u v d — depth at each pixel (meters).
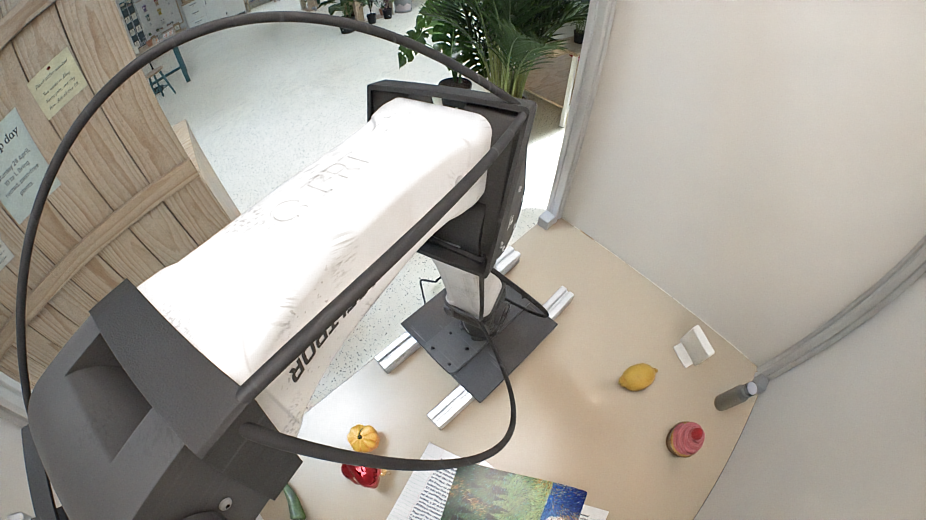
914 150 0.171
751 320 0.531
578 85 0.521
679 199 0.535
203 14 5.120
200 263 0.090
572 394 0.561
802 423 0.330
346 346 1.491
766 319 0.501
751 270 0.486
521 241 0.759
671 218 0.570
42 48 0.284
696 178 0.487
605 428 0.522
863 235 0.287
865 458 0.164
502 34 1.587
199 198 0.914
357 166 0.131
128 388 0.068
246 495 0.077
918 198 0.187
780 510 0.243
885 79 0.169
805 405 0.351
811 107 0.280
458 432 0.526
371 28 0.115
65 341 0.678
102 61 0.452
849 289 0.335
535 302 0.308
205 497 0.060
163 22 4.759
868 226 0.275
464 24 1.796
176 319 0.075
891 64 0.151
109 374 0.066
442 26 1.936
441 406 0.524
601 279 0.700
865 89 0.201
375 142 0.146
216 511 0.064
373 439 0.480
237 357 0.073
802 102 0.287
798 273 0.409
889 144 0.203
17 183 0.377
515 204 0.248
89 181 0.585
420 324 0.604
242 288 0.086
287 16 0.095
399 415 0.541
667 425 0.515
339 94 2.850
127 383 0.070
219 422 0.056
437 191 0.162
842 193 0.295
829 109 0.259
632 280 0.698
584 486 0.465
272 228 0.103
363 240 0.120
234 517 0.072
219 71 3.614
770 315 0.490
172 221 0.876
